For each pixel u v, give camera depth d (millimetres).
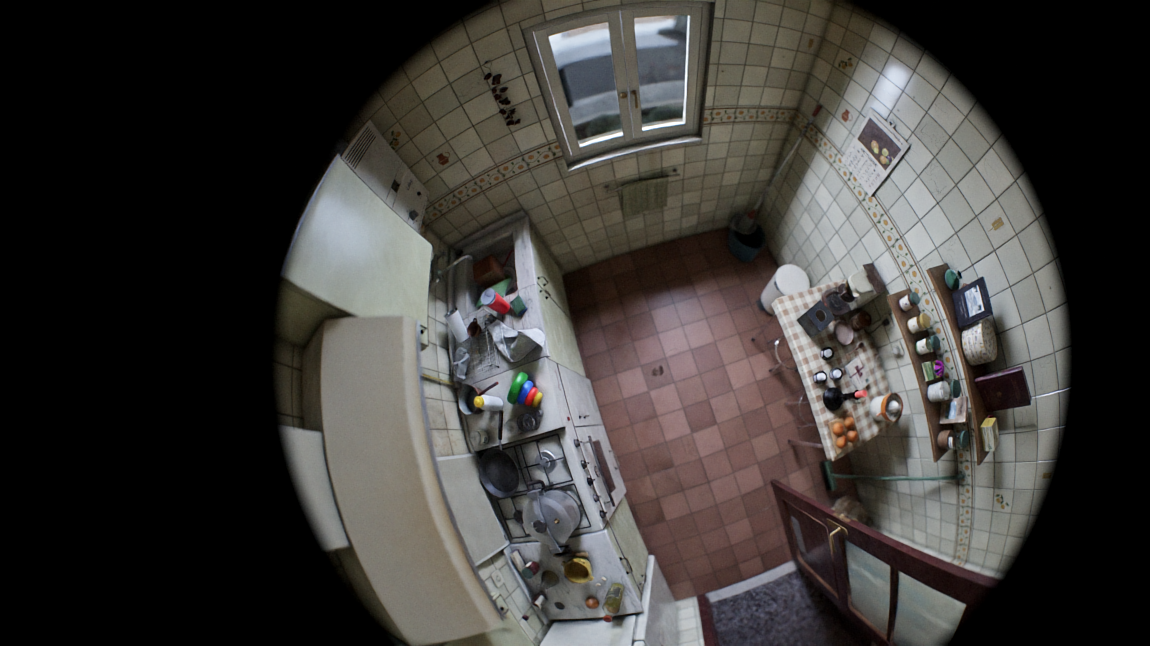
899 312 1053
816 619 1715
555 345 1591
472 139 848
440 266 1317
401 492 399
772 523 1975
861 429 1393
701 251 2440
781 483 1871
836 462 2072
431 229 1211
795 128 1342
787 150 1549
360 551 224
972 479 765
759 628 1727
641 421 2147
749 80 985
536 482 1065
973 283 623
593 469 1450
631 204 1745
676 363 2238
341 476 274
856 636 1243
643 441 2116
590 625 1007
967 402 789
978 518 659
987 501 621
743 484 2049
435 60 315
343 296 372
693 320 2308
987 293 551
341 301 365
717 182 1850
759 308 2290
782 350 2264
